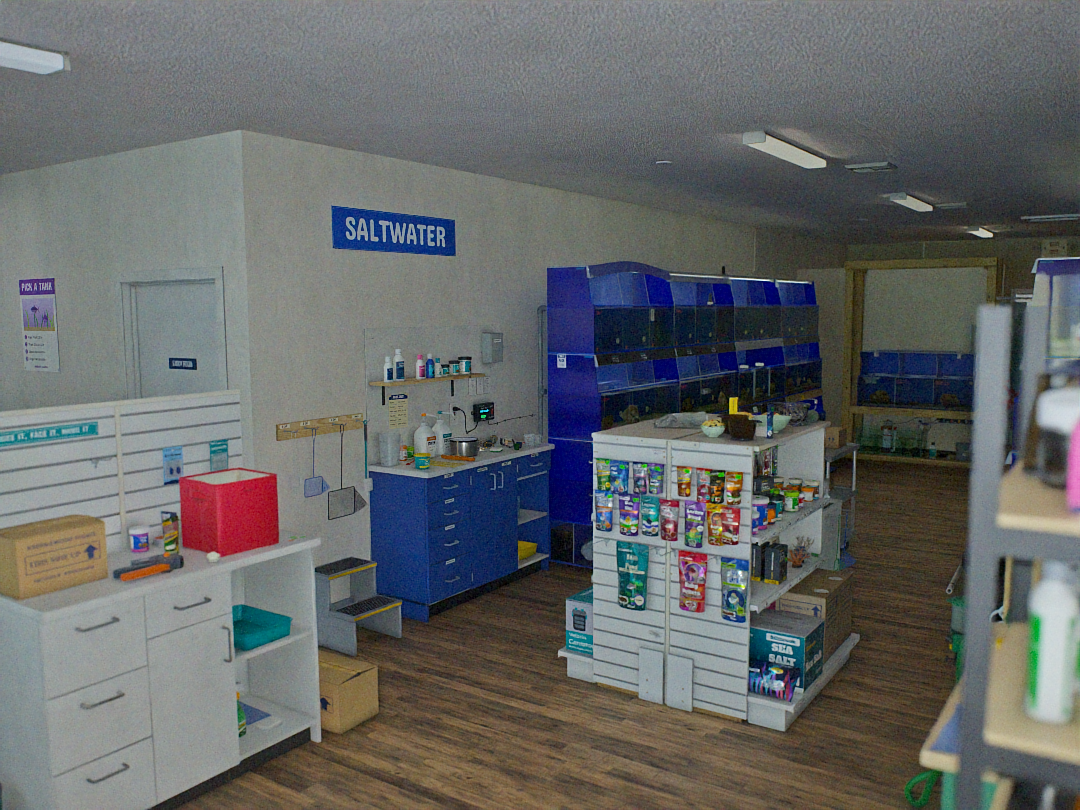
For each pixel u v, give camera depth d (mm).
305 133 4754
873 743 3829
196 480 3508
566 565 6476
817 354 10206
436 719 4094
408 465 5484
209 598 3324
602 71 3552
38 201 5797
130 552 3537
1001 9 2805
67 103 3992
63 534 3054
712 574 4046
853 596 5787
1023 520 1254
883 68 3514
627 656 4335
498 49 3239
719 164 5890
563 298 6257
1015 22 2934
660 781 3540
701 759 3711
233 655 3461
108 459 3485
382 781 3553
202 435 3828
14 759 3032
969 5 2769
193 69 3461
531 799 3416
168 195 5023
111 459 3495
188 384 5207
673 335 7161
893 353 11077
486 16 2869
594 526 4371
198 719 3344
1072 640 1315
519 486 6484
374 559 5557
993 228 10613
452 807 3364
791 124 4601
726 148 5295
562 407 6345
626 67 3494
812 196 7616
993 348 1253
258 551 3546
